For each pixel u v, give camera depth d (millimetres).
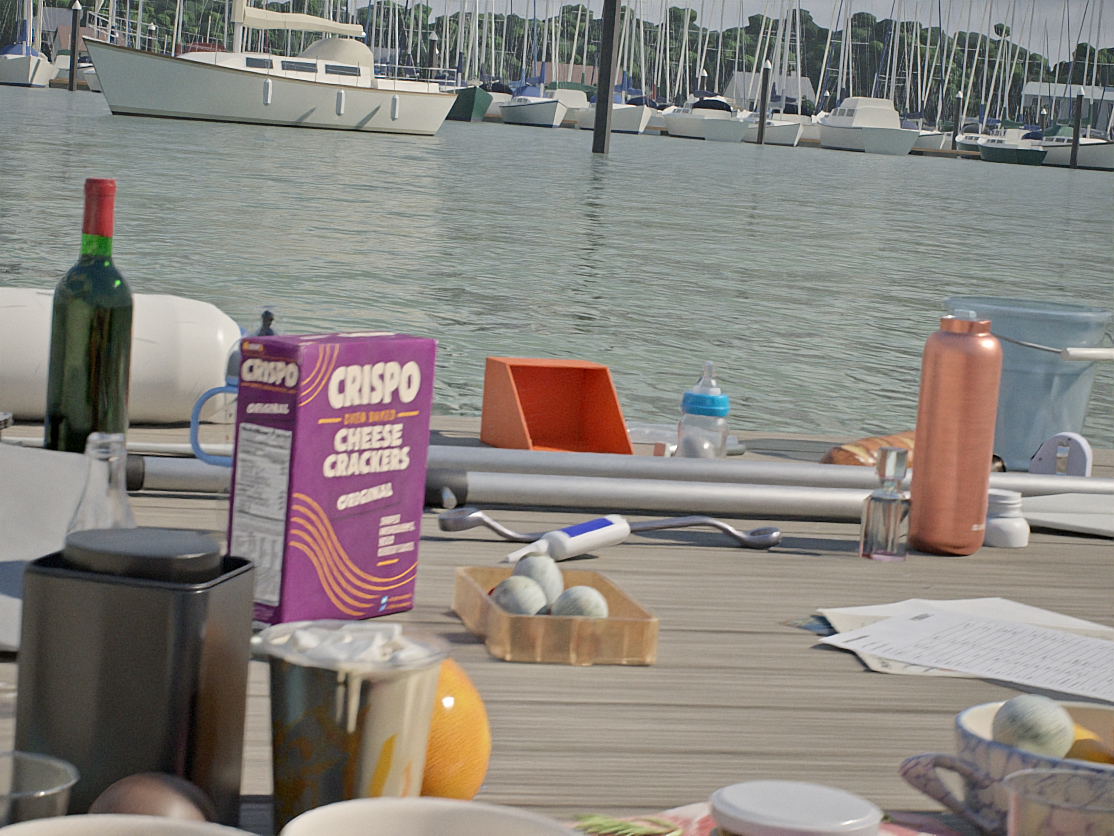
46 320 2881
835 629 2076
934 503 2486
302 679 1259
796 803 1183
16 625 1788
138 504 2423
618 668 1871
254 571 1366
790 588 2249
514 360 3042
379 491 1950
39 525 2099
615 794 1519
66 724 1308
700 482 2617
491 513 2536
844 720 1760
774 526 2597
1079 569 2476
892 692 1863
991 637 2083
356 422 1917
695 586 2222
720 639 2004
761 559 2388
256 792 1462
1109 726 1534
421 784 1368
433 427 3164
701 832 1356
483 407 3063
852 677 1904
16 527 2074
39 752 1313
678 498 2600
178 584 1312
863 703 1819
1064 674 1959
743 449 3138
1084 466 3091
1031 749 1412
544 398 3095
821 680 1885
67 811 1313
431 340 1982
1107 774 1385
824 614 2141
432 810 1004
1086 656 2032
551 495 2564
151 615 1292
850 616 2129
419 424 1982
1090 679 1950
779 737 1695
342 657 1256
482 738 1395
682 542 2453
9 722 1576
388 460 1954
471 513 2350
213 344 2950
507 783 1525
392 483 1962
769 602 2178
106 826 946
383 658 1284
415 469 1986
